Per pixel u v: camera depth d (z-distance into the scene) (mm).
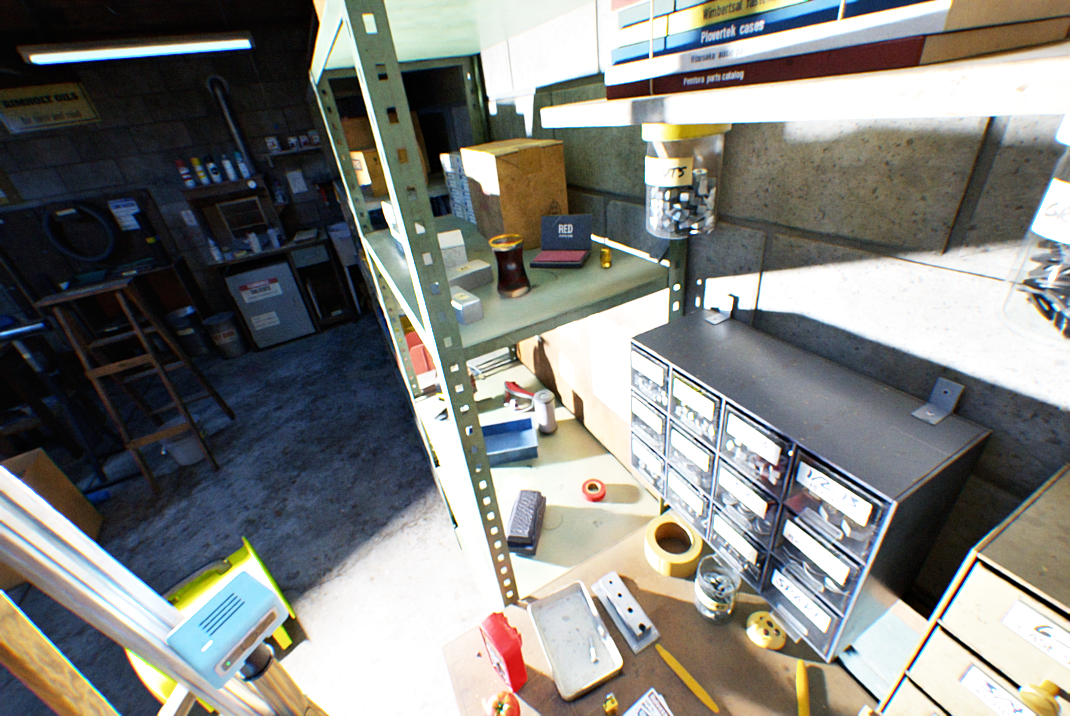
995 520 461
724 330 666
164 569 2121
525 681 751
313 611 1840
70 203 3511
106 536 2355
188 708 693
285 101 4037
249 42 2846
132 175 3758
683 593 846
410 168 484
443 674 1572
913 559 501
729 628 783
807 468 448
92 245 3801
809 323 583
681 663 745
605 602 844
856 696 678
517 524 1004
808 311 579
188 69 3661
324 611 1834
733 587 790
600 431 1257
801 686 694
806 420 478
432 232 523
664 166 406
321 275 4764
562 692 723
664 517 942
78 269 3820
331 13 511
